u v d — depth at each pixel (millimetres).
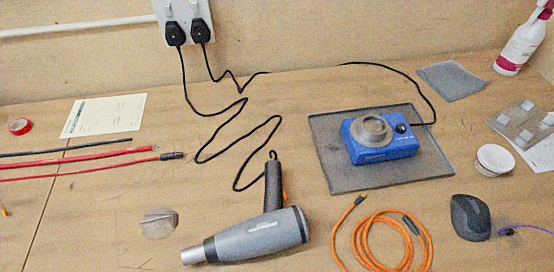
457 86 865
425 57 963
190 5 704
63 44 767
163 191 662
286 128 775
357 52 950
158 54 838
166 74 895
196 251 536
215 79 941
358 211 627
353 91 862
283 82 891
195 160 707
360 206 634
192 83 894
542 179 669
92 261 566
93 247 584
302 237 535
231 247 524
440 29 931
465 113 802
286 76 908
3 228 610
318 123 780
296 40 879
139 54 828
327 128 768
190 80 928
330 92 861
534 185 659
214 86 884
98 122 798
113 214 628
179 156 706
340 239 589
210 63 892
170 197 653
